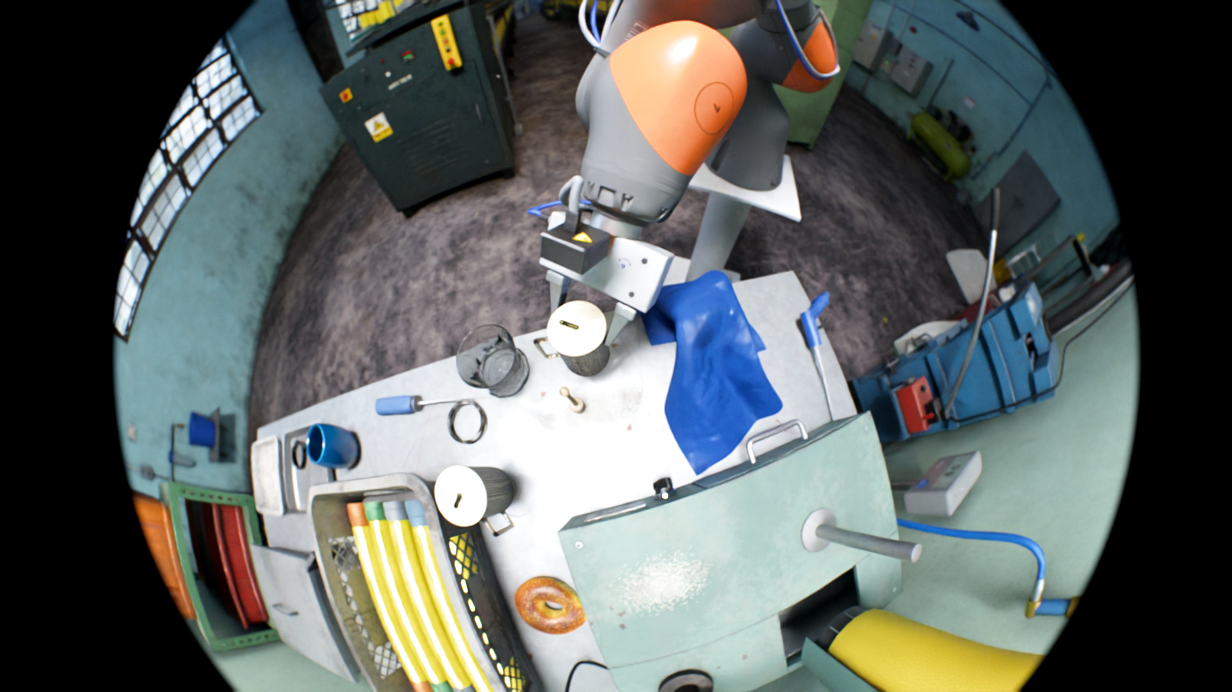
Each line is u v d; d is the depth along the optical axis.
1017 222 1.270
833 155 2.046
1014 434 0.327
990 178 1.582
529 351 0.458
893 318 1.421
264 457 0.349
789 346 0.463
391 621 0.246
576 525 0.298
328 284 1.522
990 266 0.357
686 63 0.147
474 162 1.519
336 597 0.194
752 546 0.274
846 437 0.313
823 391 0.436
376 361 1.311
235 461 0.819
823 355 0.458
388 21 0.637
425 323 1.386
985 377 0.480
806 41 0.250
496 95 1.268
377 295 1.461
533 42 3.619
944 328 1.118
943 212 1.999
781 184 0.671
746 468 0.329
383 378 1.278
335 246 1.665
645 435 0.416
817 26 0.217
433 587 0.278
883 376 0.986
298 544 0.296
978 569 0.149
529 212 0.305
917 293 1.505
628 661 0.224
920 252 1.665
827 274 1.508
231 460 0.772
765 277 0.510
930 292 1.519
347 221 1.768
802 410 0.426
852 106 2.871
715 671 0.214
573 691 0.265
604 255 0.240
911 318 1.427
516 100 2.312
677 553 0.275
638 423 0.422
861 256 1.580
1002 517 0.182
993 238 0.318
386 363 1.308
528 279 1.466
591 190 0.238
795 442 0.368
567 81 2.467
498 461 0.400
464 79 0.977
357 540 0.287
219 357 0.817
